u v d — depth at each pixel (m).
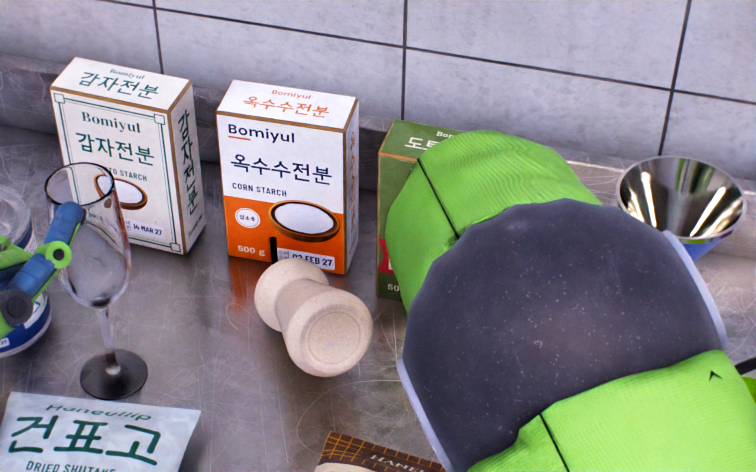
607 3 1.175
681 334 0.405
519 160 0.510
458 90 1.278
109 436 1.049
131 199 1.235
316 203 1.195
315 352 1.078
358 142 1.200
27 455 1.032
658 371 0.395
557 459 0.391
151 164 1.197
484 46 1.237
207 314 1.209
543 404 0.396
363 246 1.279
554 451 0.391
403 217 0.531
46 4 1.336
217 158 1.361
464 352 0.407
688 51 1.186
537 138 1.292
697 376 0.398
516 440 0.399
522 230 0.418
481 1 1.206
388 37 1.258
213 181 1.346
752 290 1.242
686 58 1.191
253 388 1.145
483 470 0.408
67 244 0.794
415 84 1.286
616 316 0.398
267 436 1.107
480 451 0.411
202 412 1.125
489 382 0.401
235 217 1.229
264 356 1.173
